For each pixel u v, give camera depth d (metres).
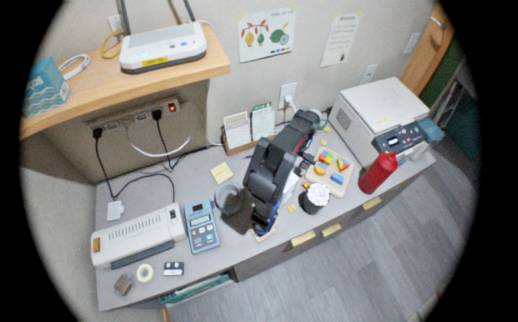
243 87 0.804
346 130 0.958
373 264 1.386
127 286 0.616
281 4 0.617
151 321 0.972
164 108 0.701
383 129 0.801
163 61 0.425
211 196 0.835
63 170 0.666
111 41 0.509
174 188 0.852
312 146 0.985
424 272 1.329
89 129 0.636
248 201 0.825
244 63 0.728
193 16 0.501
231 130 0.867
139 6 0.479
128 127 0.651
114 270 0.665
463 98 1.830
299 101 0.996
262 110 0.897
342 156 0.929
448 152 1.961
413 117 0.847
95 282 0.656
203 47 0.444
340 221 0.959
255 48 0.697
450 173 1.814
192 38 0.452
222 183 0.868
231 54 0.683
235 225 0.771
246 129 0.895
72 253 0.588
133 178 0.873
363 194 0.847
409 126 0.847
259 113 0.901
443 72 1.573
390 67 1.073
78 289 0.549
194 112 0.801
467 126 1.857
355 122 0.888
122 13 0.439
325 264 1.395
